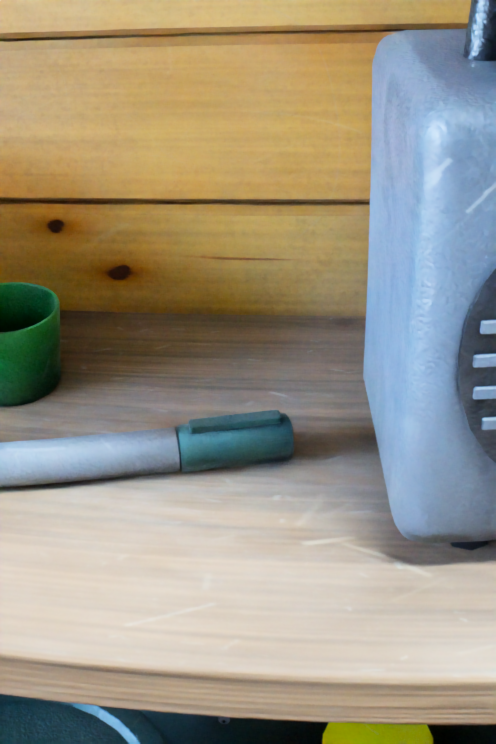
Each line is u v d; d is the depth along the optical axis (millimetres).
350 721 269
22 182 491
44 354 418
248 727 567
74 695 285
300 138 456
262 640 281
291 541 324
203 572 313
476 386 272
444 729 540
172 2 447
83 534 337
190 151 469
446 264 265
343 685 264
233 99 457
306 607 293
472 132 253
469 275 264
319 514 337
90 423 405
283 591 301
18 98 477
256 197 470
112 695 282
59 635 290
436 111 258
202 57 453
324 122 452
